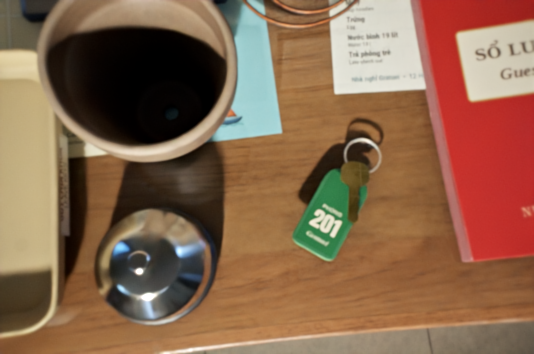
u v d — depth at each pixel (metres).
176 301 0.319
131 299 0.311
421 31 0.380
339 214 0.354
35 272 0.350
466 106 0.362
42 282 0.348
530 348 1.079
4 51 0.360
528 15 0.376
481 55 0.370
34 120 0.371
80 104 0.300
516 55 0.370
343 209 0.356
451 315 0.357
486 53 0.370
